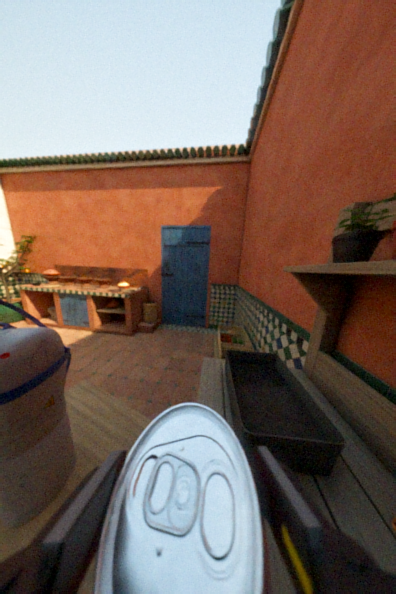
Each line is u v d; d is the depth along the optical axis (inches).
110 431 12.95
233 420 12.96
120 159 87.05
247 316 64.32
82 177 96.72
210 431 2.89
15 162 95.93
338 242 12.37
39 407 7.88
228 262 94.93
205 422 3.03
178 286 102.66
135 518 2.07
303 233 26.87
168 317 109.70
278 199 39.48
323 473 9.93
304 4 32.44
